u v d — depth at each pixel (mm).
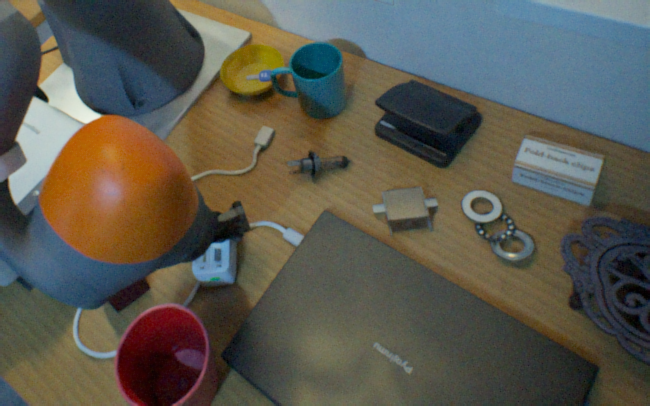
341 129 954
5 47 500
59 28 1099
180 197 543
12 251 529
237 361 743
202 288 835
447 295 740
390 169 890
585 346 703
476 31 863
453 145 876
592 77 806
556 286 747
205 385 686
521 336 698
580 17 460
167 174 523
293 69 951
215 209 910
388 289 758
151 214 516
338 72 911
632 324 709
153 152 526
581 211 798
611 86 800
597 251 701
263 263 839
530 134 881
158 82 1034
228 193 923
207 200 923
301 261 804
